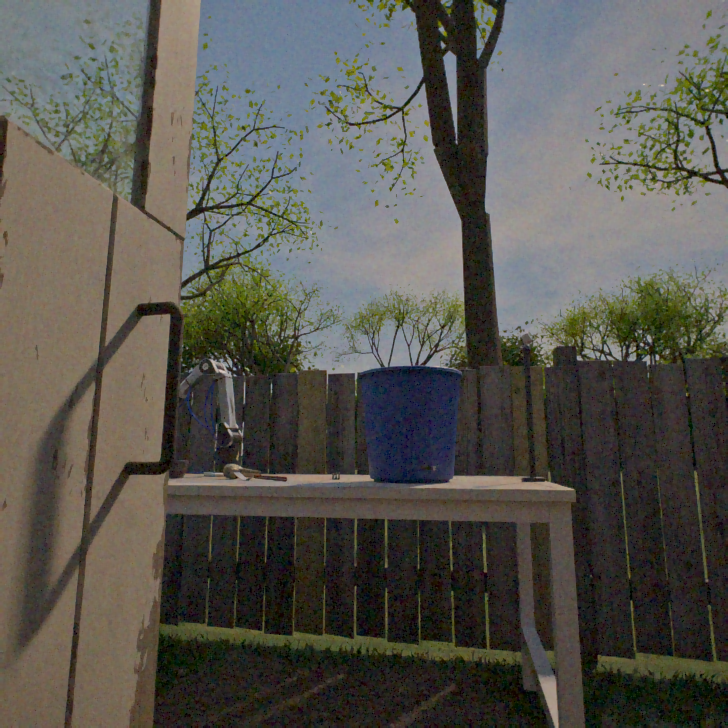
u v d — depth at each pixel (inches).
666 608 78.93
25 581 16.26
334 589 89.34
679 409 83.24
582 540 82.81
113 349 20.48
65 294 18.25
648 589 79.84
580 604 81.33
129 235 21.67
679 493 81.23
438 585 86.06
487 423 88.86
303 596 90.21
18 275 16.43
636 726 62.42
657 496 81.74
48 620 17.03
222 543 94.81
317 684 74.04
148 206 22.96
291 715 65.01
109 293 20.40
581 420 86.36
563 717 42.02
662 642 78.29
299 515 48.81
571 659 42.62
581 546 82.69
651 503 81.75
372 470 57.44
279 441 95.84
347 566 89.56
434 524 87.83
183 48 26.20
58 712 17.28
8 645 15.61
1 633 15.40
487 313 263.01
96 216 19.86
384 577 88.07
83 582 18.56
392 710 66.41
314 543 91.38
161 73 24.29
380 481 56.70
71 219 18.64
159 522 22.88
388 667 79.83
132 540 21.13
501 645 82.64
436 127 268.20
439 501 46.67
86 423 18.97
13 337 16.18
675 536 80.35
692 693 70.04
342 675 77.15
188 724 62.91
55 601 17.33
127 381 21.21
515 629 82.62
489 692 71.42
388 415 55.75
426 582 86.52
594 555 82.11
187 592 94.56
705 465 81.15
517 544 73.38
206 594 93.88
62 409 17.92
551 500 44.58
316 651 86.32
